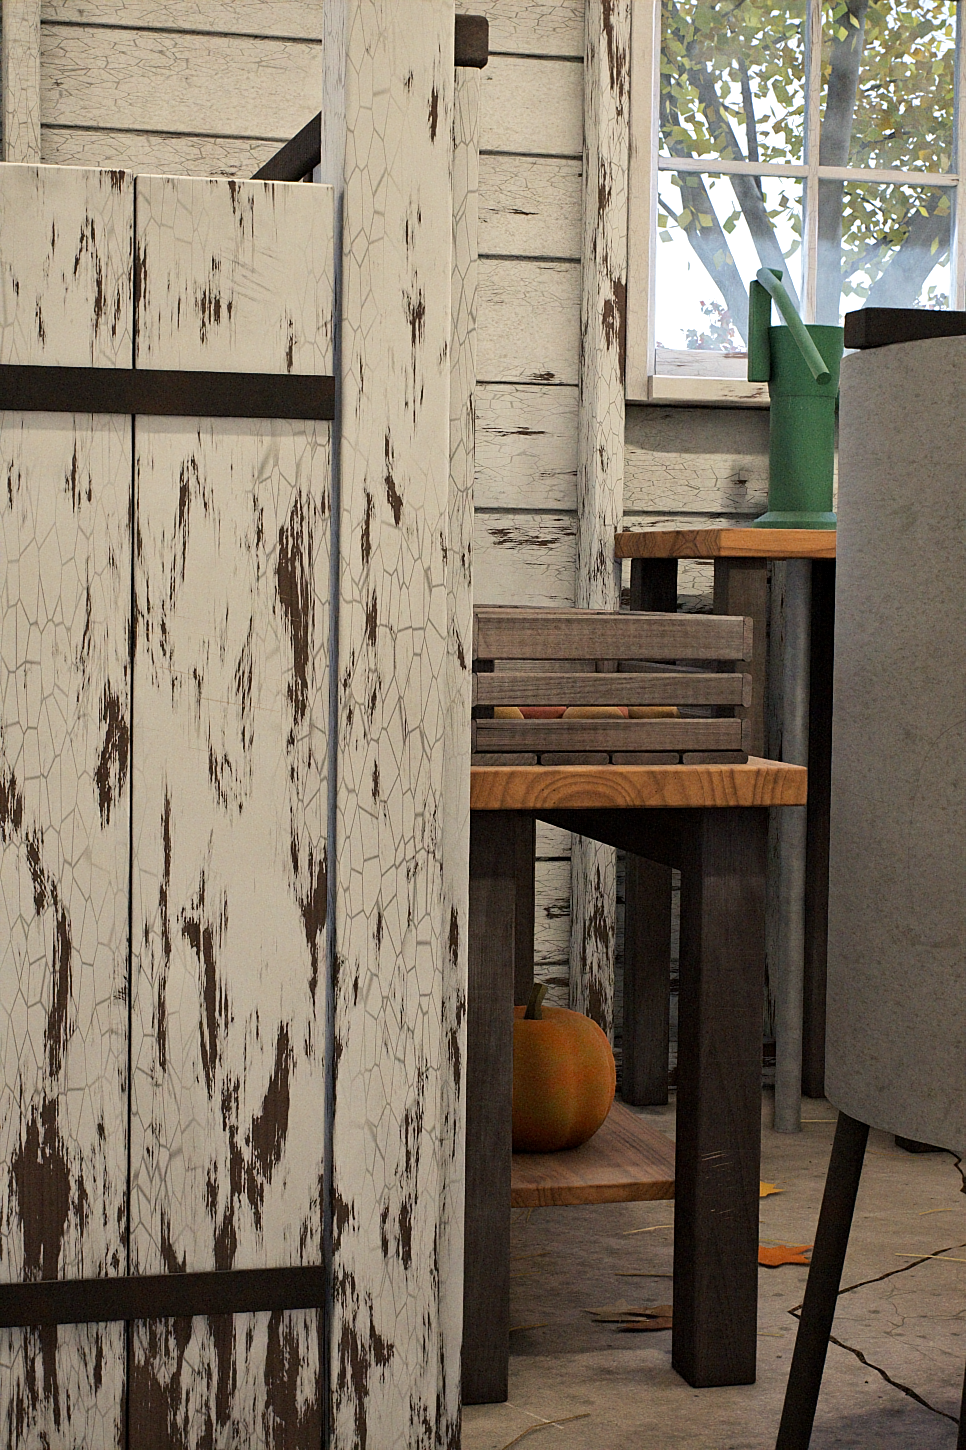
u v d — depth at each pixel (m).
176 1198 1.957
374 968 1.986
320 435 1.952
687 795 2.428
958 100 4.102
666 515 4.018
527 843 3.307
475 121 2.081
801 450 3.584
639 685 2.451
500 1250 2.437
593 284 3.871
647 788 2.417
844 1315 2.756
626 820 2.835
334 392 1.949
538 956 3.993
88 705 1.917
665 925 3.831
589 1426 2.383
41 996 1.921
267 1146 1.974
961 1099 1.748
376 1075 1.991
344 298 1.951
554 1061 2.630
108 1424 1.954
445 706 1.994
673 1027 4.059
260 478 1.942
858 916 1.844
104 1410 1.952
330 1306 2.000
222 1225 1.968
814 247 4.047
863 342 1.809
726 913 2.477
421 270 1.963
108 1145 1.941
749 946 2.486
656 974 3.832
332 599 1.991
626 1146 2.700
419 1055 2.000
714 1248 2.495
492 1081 2.425
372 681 1.972
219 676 1.942
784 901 3.653
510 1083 2.430
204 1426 1.974
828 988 1.925
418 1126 2.003
